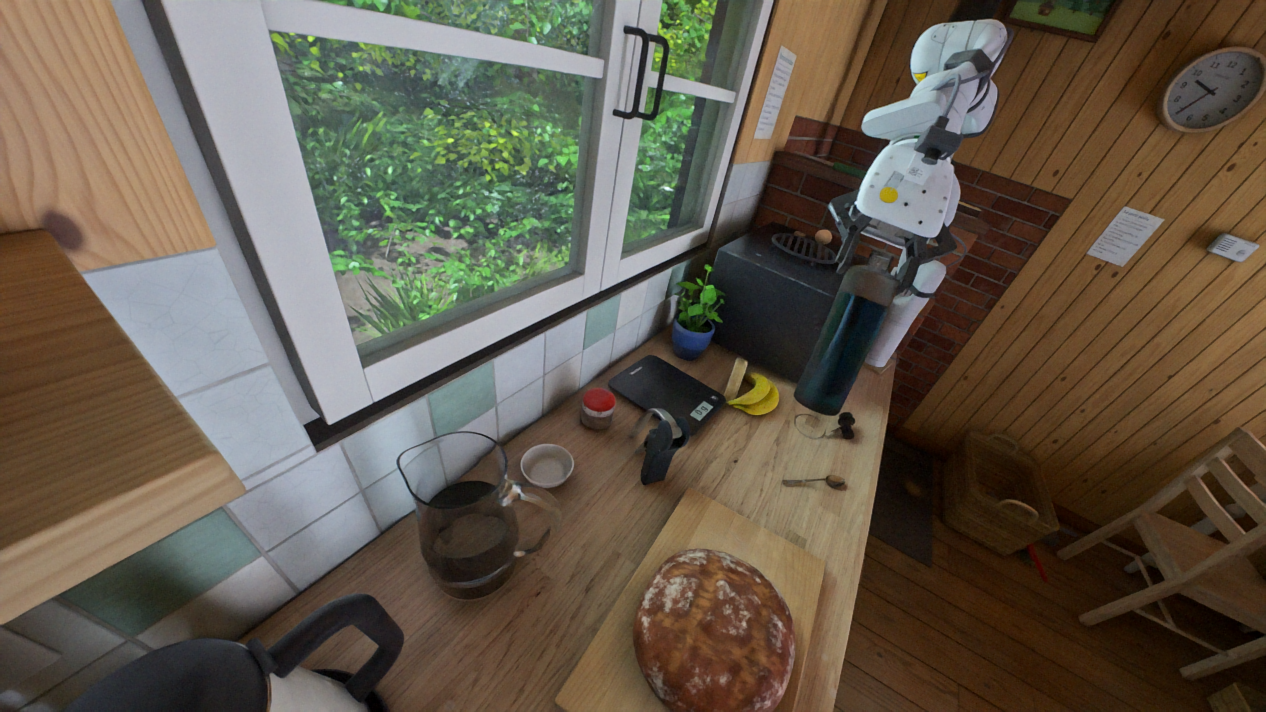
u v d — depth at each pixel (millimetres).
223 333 289
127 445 116
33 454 107
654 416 815
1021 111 1529
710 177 980
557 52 443
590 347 816
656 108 577
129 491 106
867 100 1781
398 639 368
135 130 208
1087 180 1516
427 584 497
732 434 839
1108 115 1405
